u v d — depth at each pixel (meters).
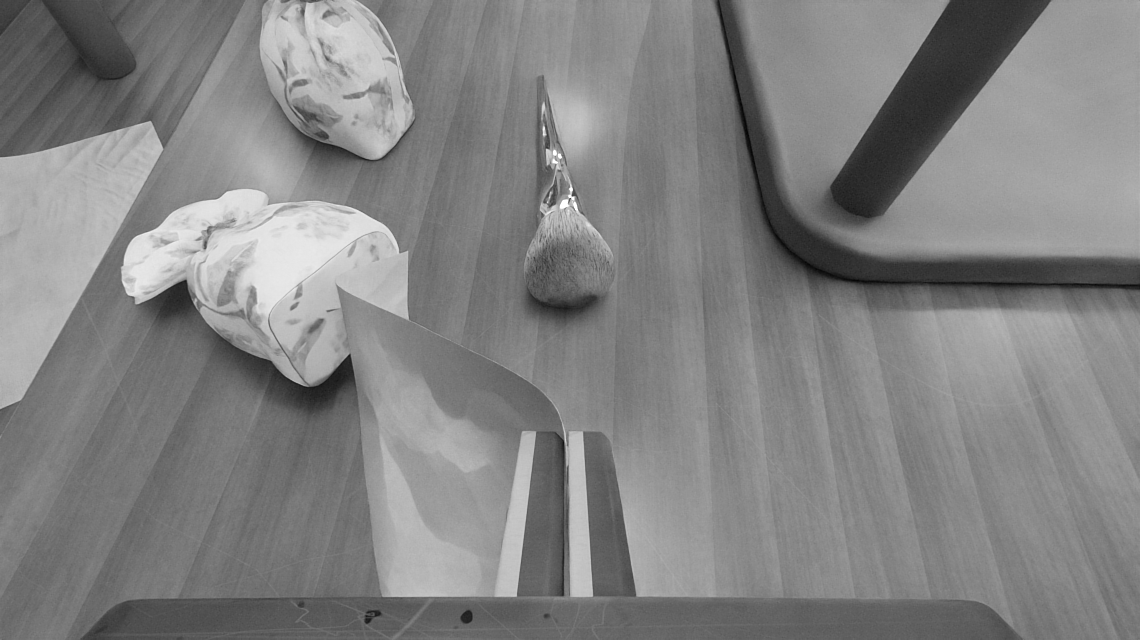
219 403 0.270
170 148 0.350
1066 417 0.304
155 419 0.264
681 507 0.263
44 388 0.268
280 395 0.275
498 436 0.160
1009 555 0.264
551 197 0.317
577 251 0.285
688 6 0.476
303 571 0.237
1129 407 0.310
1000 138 0.371
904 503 0.272
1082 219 0.338
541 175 0.364
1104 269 0.333
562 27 0.447
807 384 0.301
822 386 0.301
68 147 0.719
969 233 0.325
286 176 0.346
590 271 0.289
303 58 0.313
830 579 0.252
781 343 0.313
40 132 0.730
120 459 0.254
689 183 0.371
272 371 0.281
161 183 0.335
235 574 0.234
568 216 0.304
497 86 0.405
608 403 0.286
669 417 0.285
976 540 0.266
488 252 0.329
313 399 0.275
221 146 0.354
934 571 0.257
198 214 0.297
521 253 0.330
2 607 0.223
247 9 0.426
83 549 0.235
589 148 0.380
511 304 0.312
